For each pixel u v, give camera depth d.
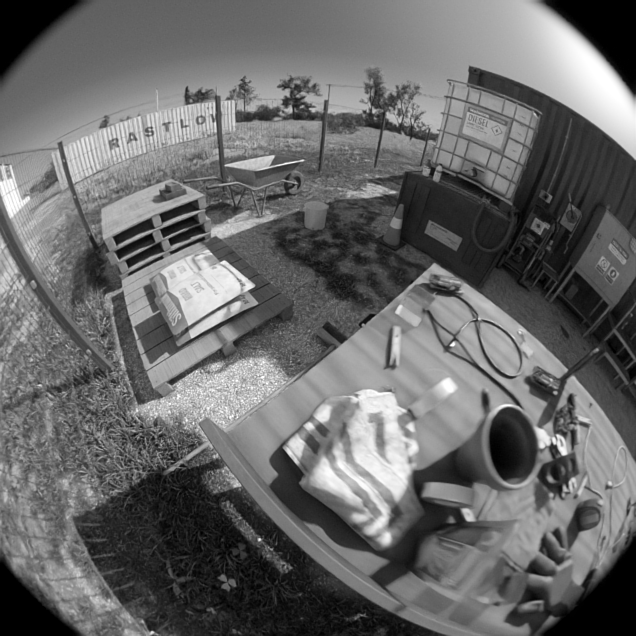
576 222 1.490
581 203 1.299
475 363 0.367
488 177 1.526
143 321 1.311
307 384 0.336
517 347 0.401
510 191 1.429
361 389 0.335
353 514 0.198
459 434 0.284
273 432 0.285
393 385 0.341
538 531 0.134
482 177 1.645
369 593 0.103
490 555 0.088
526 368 0.364
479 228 1.697
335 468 0.225
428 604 0.109
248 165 2.544
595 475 0.153
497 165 1.386
